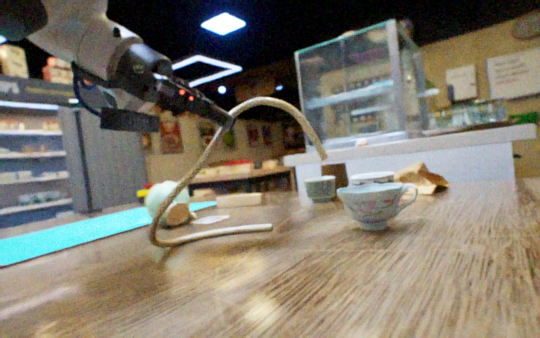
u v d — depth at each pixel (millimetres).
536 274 272
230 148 6952
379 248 383
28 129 3850
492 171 895
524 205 513
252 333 230
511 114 4646
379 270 316
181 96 445
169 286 346
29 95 3324
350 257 363
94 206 3778
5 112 3687
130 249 550
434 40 5066
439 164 963
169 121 5685
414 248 369
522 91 4555
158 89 434
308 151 1366
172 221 713
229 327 242
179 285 345
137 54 464
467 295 247
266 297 286
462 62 4897
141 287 355
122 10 6627
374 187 524
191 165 6017
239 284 324
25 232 970
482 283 264
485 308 226
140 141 4303
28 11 377
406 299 251
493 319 213
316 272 330
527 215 453
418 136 1339
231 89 11136
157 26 7500
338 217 589
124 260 482
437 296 250
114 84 484
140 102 491
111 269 443
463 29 4855
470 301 237
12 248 701
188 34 8096
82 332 268
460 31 4877
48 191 3956
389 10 5374
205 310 276
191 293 318
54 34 463
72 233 798
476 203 569
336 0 5831
